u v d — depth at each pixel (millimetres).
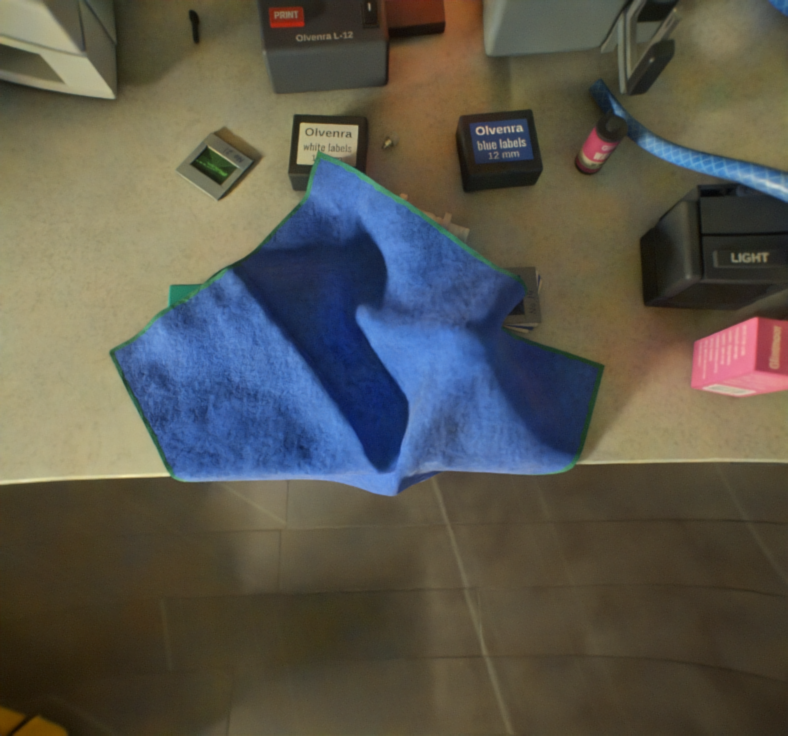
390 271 379
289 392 367
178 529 1090
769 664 1049
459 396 321
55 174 414
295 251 398
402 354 351
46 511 1098
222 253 400
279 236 401
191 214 408
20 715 1016
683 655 1045
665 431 369
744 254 336
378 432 365
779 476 1131
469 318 316
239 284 358
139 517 1095
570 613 1057
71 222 405
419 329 332
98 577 1067
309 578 1069
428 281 361
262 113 431
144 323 385
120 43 443
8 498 1105
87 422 367
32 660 1036
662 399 375
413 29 444
